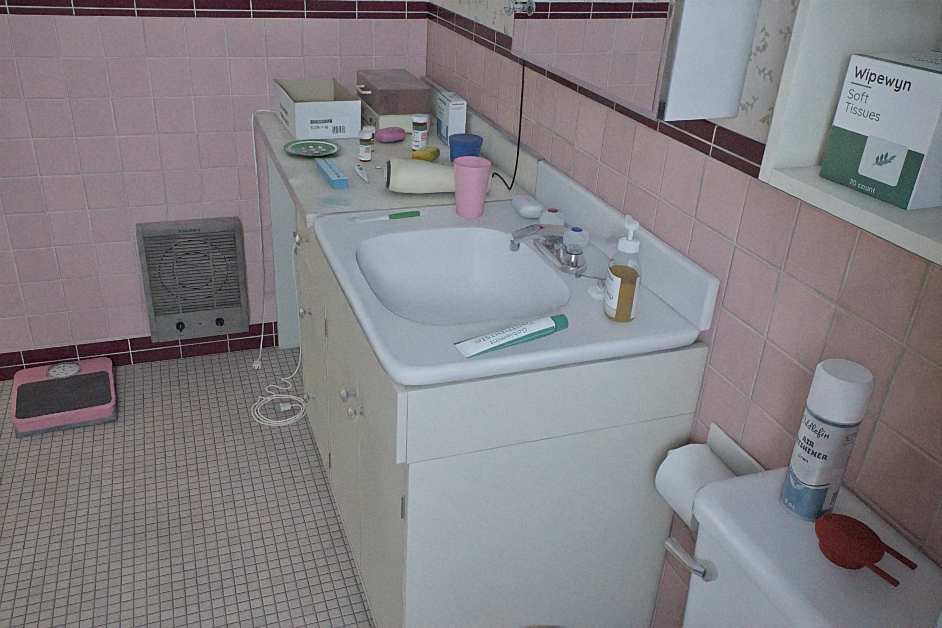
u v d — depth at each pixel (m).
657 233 1.444
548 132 1.807
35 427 2.308
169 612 1.788
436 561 1.343
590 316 1.349
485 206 1.801
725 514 1.014
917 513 0.992
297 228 2.065
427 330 1.279
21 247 2.401
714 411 1.346
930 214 0.779
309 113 2.162
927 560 0.964
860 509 1.036
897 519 1.021
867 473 1.057
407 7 2.462
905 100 0.771
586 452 1.348
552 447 1.316
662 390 1.343
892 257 0.981
